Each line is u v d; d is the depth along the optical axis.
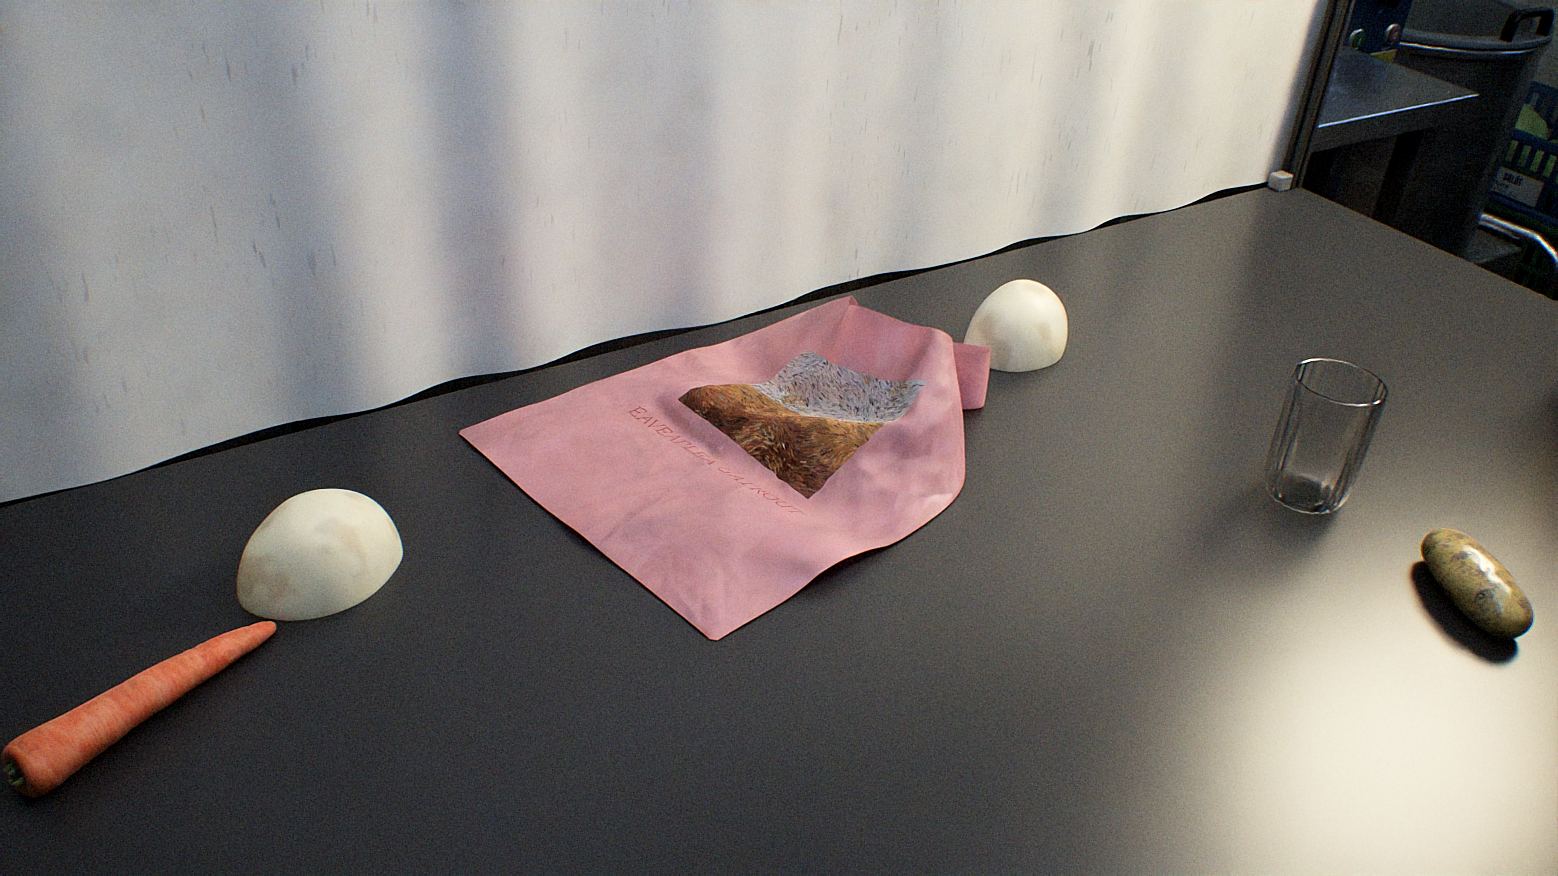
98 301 0.856
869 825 0.703
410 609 0.824
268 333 0.944
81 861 0.651
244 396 0.958
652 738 0.746
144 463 0.929
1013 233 1.336
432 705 0.756
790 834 0.695
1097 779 0.740
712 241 1.116
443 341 1.032
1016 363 1.119
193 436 0.947
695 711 0.766
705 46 1.021
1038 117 1.275
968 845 0.695
